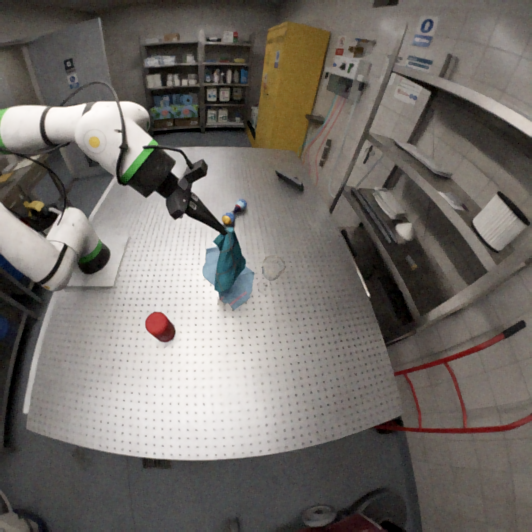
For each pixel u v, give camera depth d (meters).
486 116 0.422
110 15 1.674
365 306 0.735
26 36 0.764
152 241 0.838
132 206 0.967
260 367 0.593
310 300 0.735
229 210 0.993
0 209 0.288
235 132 3.744
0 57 1.108
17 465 0.556
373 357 0.613
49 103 1.498
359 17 0.859
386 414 0.493
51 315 0.584
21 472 0.538
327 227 0.986
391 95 0.924
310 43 1.325
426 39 0.521
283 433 0.468
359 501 0.732
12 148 0.275
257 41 2.583
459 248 0.717
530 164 0.317
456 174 0.672
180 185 0.387
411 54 0.657
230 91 3.353
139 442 0.411
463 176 0.637
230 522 0.618
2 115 0.221
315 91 1.755
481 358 0.561
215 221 0.480
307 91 1.756
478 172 0.556
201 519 0.668
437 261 0.854
